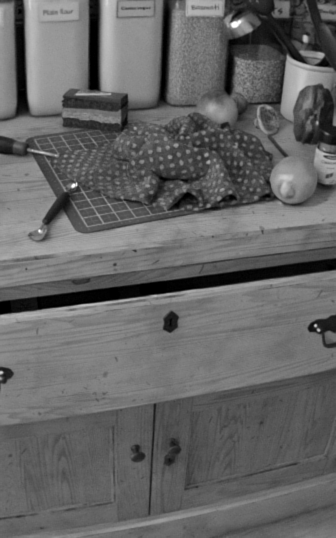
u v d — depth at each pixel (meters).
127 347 0.997
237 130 1.186
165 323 0.986
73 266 0.918
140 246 0.931
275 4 1.275
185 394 1.094
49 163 1.121
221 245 0.967
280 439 1.359
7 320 0.911
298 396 1.288
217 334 1.033
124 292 1.306
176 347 1.025
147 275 0.998
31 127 1.257
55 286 0.964
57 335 0.947
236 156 1.063
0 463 1.171
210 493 1.391
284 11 1.290
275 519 1.526
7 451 1.157
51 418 1.045
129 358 1.011
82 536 1.349
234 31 1.220
